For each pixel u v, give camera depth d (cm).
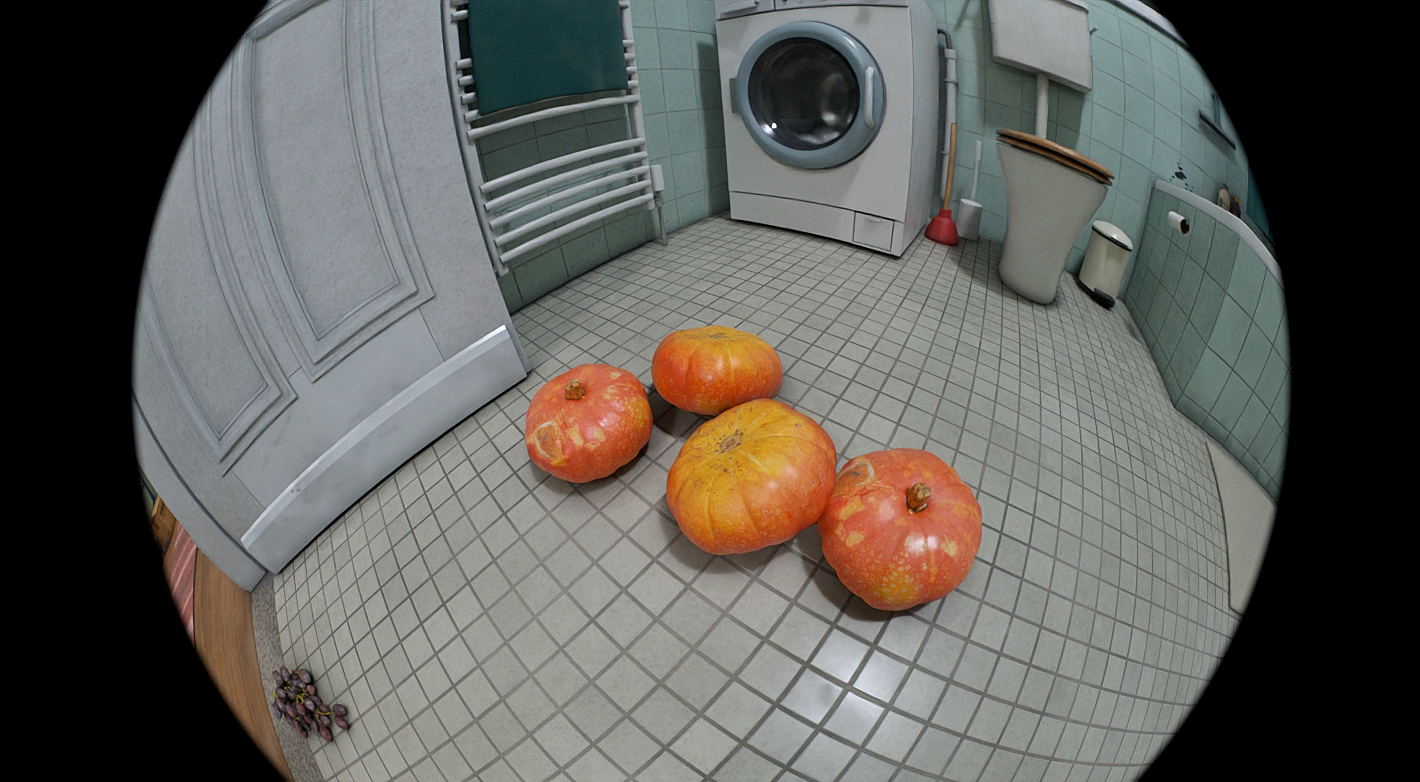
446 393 52.7
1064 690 15.8
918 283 83.1
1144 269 59.3
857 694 24.6
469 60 42.2
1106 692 11.6
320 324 32.4
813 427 34.8
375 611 29.0
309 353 31.0
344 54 15.7
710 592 35.1
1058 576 26.9
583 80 62.8
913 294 78.7
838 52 64.1
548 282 92.8
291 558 29.6
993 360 58.6
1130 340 59.5
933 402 52.4
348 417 39.5
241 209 13.2
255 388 23.7
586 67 61.6
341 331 35.2
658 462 49.0
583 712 24.7
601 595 35.1
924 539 27.0
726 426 39.2
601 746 21.9
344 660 21.2
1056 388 50.7
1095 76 40.4
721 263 96.5
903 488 31.4
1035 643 22.1
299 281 27.2
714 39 94.1
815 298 78.9
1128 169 51.4
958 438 46.4
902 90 63.6
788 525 30.4
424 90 29.5
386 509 42.5
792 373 60.5
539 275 89.7
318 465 35.3
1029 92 67.1
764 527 30.2
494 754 19.0
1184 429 32.3
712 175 124.8
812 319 72.5
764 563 37.1
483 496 45.4
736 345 47.1
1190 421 32.7
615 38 62.0
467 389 55.8
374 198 32.4
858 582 28.6
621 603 34.4
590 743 22.1
